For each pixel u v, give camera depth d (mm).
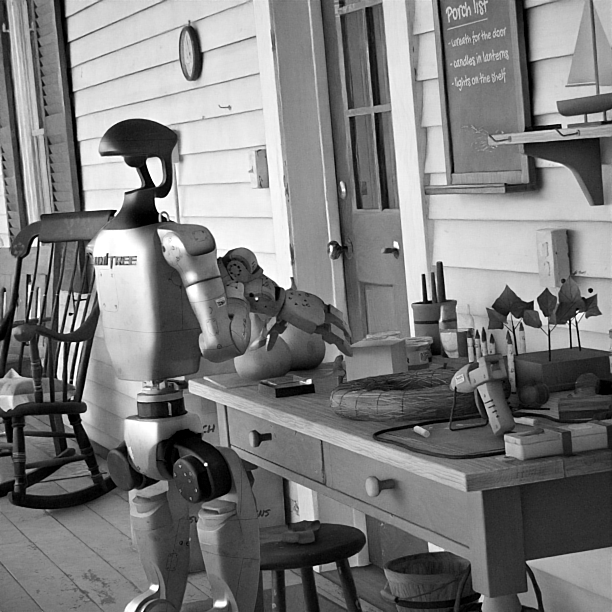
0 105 9326
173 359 3285
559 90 3543
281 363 3727
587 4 3207
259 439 3524
